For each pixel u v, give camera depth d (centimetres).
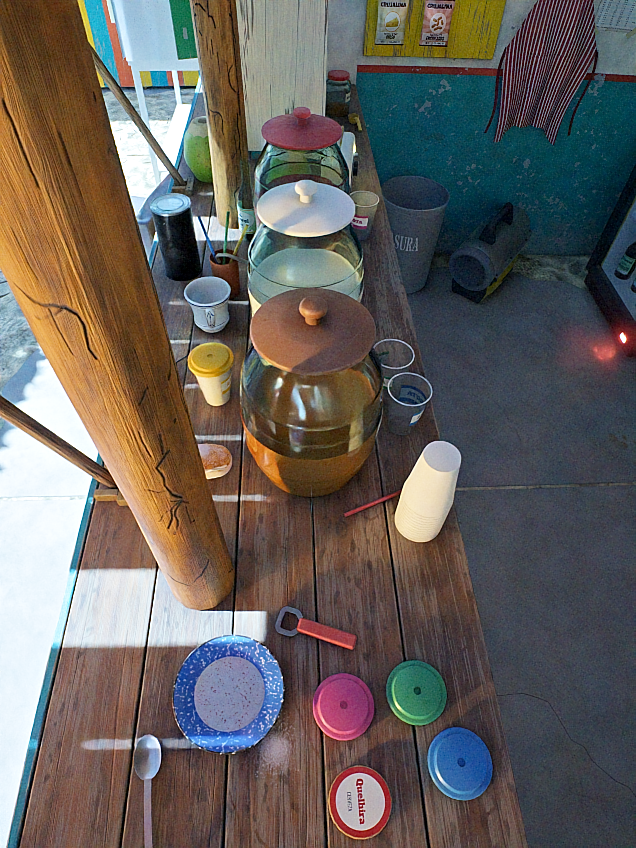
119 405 46.8
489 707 79.8
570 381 246.5
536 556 191.9
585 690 163.8
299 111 118.0
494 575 187.1
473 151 259.3
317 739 76.7
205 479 67.4
